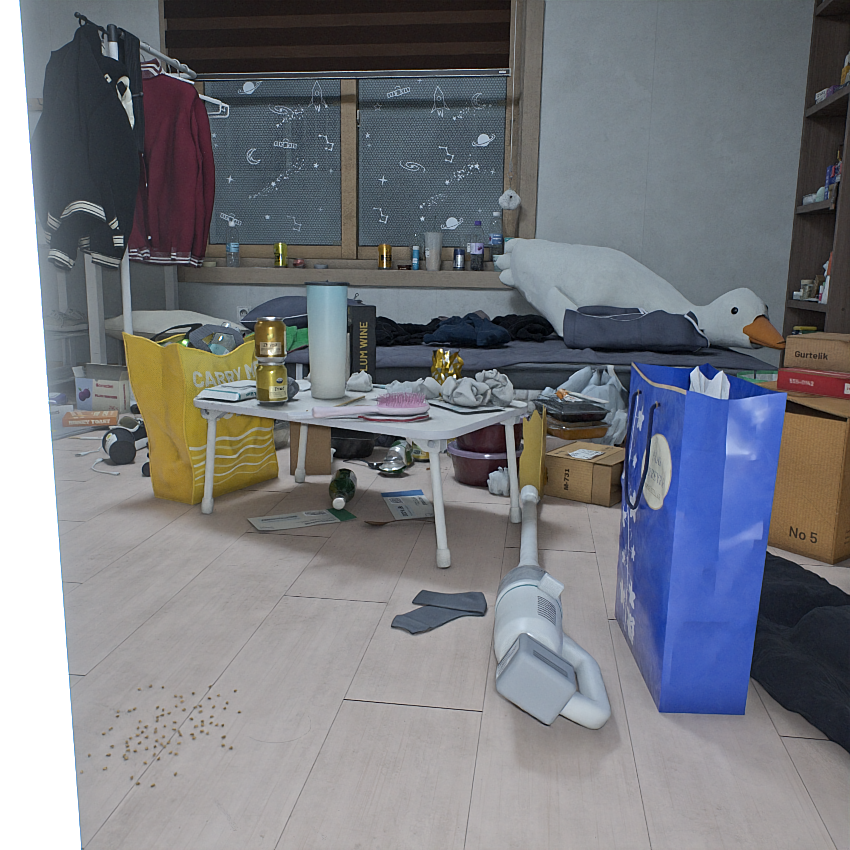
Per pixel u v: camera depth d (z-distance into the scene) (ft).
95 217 9.482
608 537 5.738
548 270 11.180
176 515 6.087
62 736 0.275
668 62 11.524
